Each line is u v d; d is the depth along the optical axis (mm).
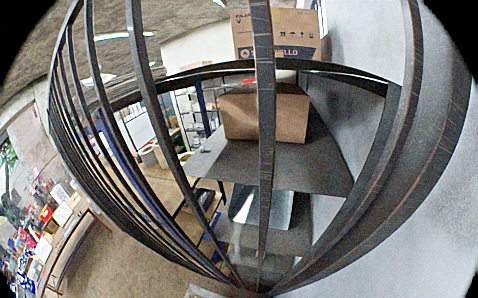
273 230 606
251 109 379
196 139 2870
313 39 312
